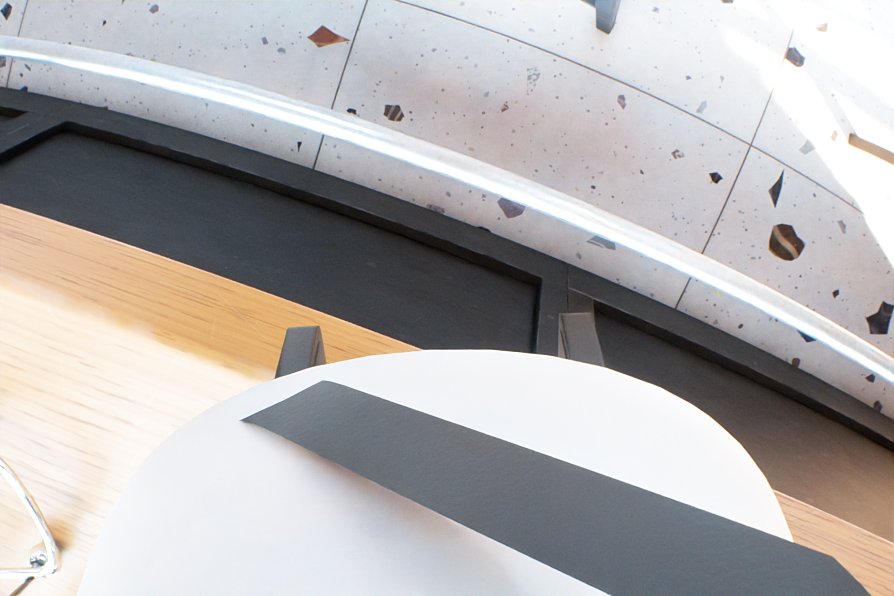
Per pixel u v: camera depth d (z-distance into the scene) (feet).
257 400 0.250
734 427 3.386
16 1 3.752
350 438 0.205
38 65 3.979
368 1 3.563
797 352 4.074
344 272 3.373
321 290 3.190
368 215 3.835
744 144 3.561
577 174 3.849
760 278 3.912
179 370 0.651
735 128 3.529
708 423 0.248
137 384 0.666
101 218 3.162
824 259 3.761
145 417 0.683
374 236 3.761
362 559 0.185
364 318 3.114
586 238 4.016
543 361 0.248
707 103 3.498
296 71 3.823
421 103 3.808
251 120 4.003
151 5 3.716
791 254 3.799
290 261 3.312
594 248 4.035
